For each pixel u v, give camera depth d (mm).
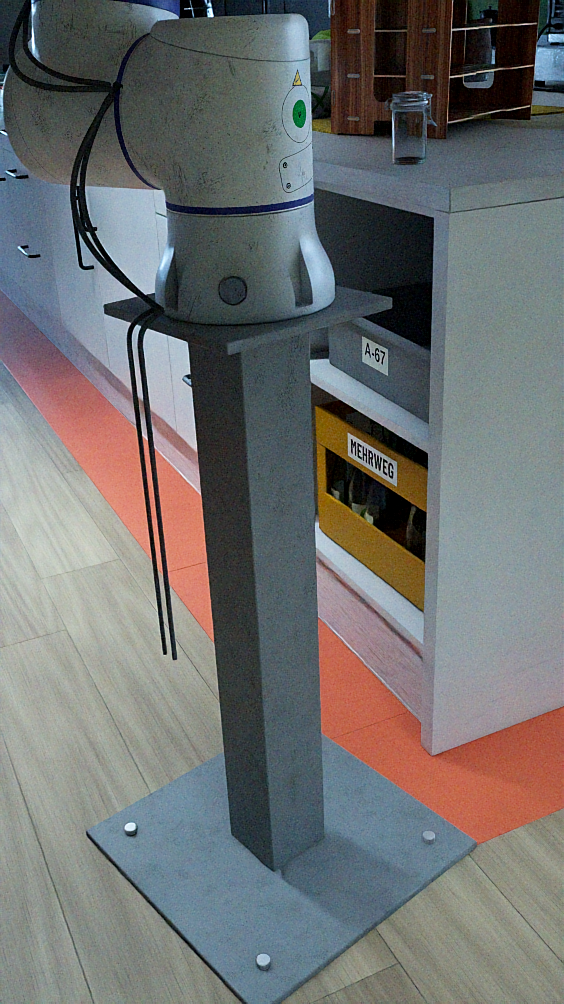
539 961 1249
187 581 2148
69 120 1021
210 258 992
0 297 4579
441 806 1502
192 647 1918
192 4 3436
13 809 1536
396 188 1309
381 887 1351
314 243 1034
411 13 1634
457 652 1532
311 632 1269
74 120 1018
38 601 2099
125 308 1083
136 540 2334
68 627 2002
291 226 997
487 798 1513
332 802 1502
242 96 924
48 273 3495
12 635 1984
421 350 1470
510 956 1258
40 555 2285
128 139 994
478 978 1231
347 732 1668
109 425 3023
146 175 1026
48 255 3426
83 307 3126
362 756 1612
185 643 1931
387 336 1555
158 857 1418
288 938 1282
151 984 1244
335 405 1856
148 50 968
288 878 1372
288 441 1132
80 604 2081
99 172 1056
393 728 1672
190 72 922
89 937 1312
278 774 1318
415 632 1624
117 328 2805
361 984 1230
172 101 947
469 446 1378
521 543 1499
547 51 2677
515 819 1471
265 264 990
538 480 1463
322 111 2090
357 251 1832
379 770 1580
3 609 2076
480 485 1416
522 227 1273
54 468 2741
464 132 1764
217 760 1600
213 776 1566
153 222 2291
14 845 1468
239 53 908
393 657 1726
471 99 1954
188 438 2428
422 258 1900
